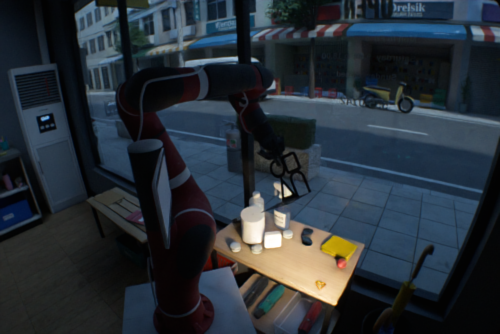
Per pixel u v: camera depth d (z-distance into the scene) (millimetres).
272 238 1046
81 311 1559
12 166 2529
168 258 650
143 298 868
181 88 581
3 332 1311
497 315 762
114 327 1464
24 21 2290
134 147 543
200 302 772
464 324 865
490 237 731
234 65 716
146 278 1896
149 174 561
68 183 2892
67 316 1506
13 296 1609
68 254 2127
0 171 2427
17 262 1972
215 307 835
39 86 2410
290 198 969
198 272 658
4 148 2323
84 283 1811
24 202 2407
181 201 776
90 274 1908
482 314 805
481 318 811
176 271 637
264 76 789
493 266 744
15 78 2184
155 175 523
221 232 1182
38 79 2403
